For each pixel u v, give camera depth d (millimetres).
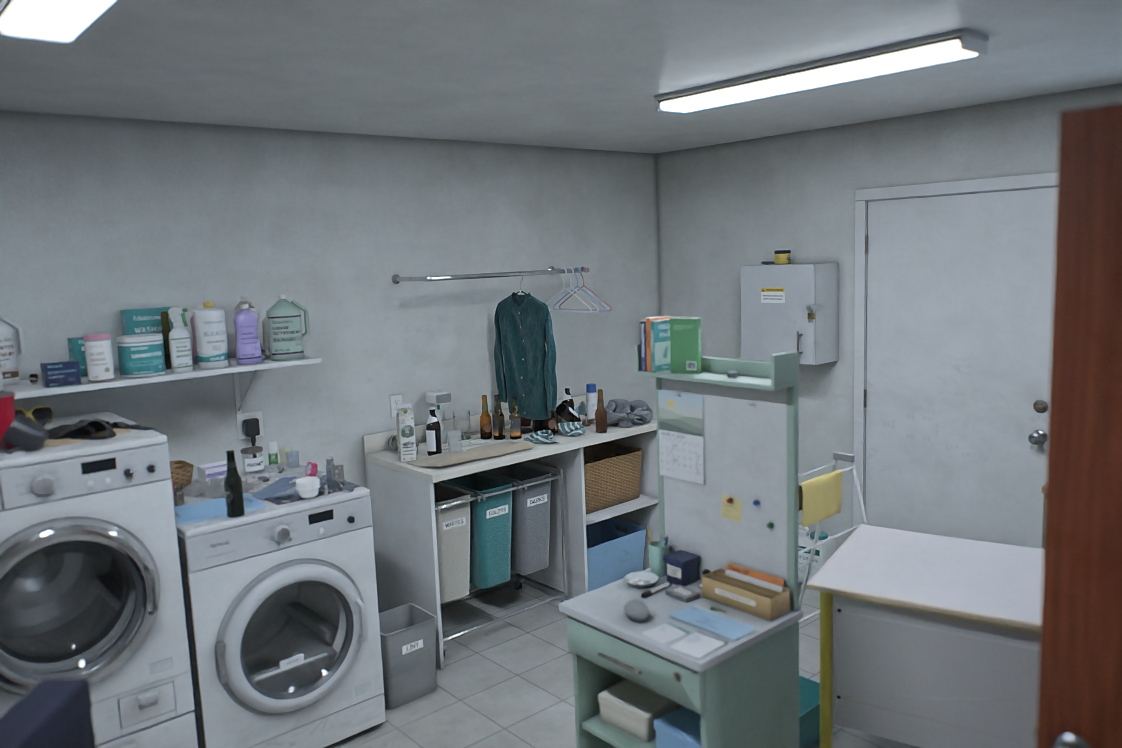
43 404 3301
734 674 2395
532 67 2765
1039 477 3911
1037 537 3947
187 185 3587
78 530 2602
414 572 3976
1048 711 1538
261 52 2432
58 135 3268
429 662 3665
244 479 3518
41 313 3275
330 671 3215
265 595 3004
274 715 3110
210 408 3716
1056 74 3242
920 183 4165
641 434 4838
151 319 3421
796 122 4251
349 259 4092
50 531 2557
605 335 5238
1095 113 1375
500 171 4632
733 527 2709
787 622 2522
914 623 2676
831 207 4538
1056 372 1463
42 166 3241
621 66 2803
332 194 4011
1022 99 3779
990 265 3965
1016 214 3855
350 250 4092
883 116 4162
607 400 5291
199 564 2889
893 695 2742
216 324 3355
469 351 4587
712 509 2766
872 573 2837
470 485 4490
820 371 4702
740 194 4965
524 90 3147
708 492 2770
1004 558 2923
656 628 2489
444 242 4433
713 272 5178
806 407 4796
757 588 2605
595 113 3733
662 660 2395
